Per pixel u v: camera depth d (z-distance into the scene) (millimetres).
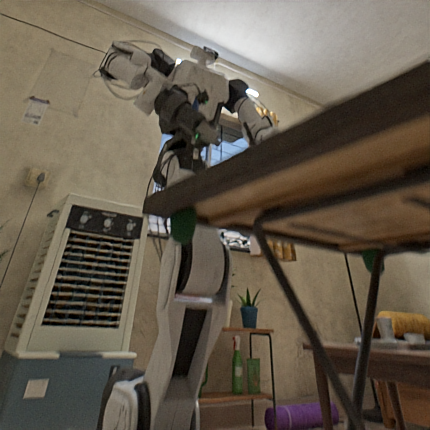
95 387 1366
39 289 1510
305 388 2282
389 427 2074
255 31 3483
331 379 574
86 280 1719
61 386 1313
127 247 1825
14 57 2444
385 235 845
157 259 2212
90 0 3199
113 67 1035
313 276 2849
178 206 654
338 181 523
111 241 1843
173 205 649
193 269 833
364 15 3245
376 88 363
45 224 1969
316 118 417
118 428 757
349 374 1164
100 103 2631
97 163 2348
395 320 2344
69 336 1479
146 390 783
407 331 2350
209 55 1516
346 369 1179
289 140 441
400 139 419
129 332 1609
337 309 2797
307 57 3786
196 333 835
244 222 795
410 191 573
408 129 398
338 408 2323
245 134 1250
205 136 813
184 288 824
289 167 470
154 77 951
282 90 4172
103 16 3177
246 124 1280
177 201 627
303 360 2385
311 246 924
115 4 3261
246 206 675
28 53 2525
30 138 2191
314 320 2616
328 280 2915
